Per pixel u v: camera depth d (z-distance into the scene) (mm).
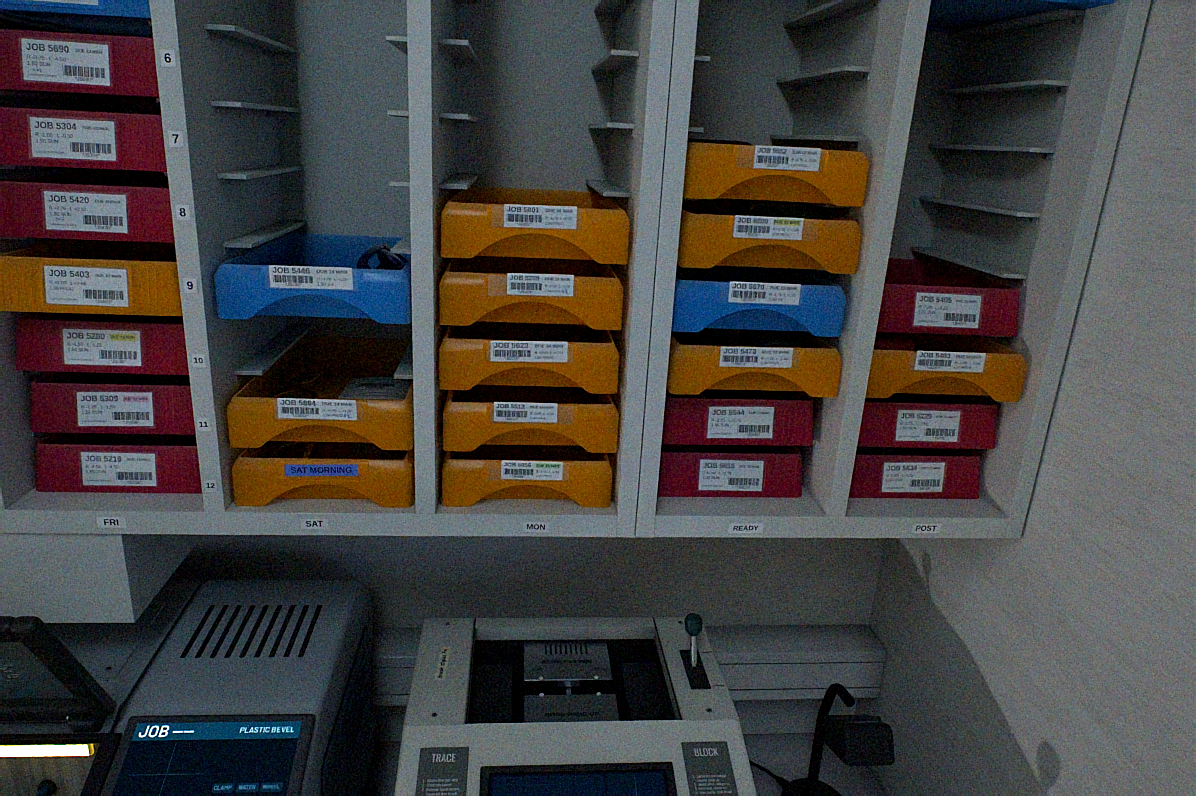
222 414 733
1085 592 740
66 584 757
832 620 1177
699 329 745
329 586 952
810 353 764
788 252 740
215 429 719
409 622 1116
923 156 954
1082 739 739
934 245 980
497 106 895
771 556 1133
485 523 771
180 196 654
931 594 1011
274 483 753
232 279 690
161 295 696
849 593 1165
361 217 920
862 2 727
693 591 1140
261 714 756
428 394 726
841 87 791
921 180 963
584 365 741
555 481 783
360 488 762
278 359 816
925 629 1024
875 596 1166
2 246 713
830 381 772
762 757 1172
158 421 756
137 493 771
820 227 721
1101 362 727
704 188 704
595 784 737
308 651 843
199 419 713
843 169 710
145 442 871
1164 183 659
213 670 808
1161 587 653
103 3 640
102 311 694
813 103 865
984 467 866
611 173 895
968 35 886
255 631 867
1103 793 711
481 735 771
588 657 924
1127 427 694
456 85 884
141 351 732
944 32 905
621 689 976
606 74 894
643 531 789
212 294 702
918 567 1045
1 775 770
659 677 907
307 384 903
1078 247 735
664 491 826
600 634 950
